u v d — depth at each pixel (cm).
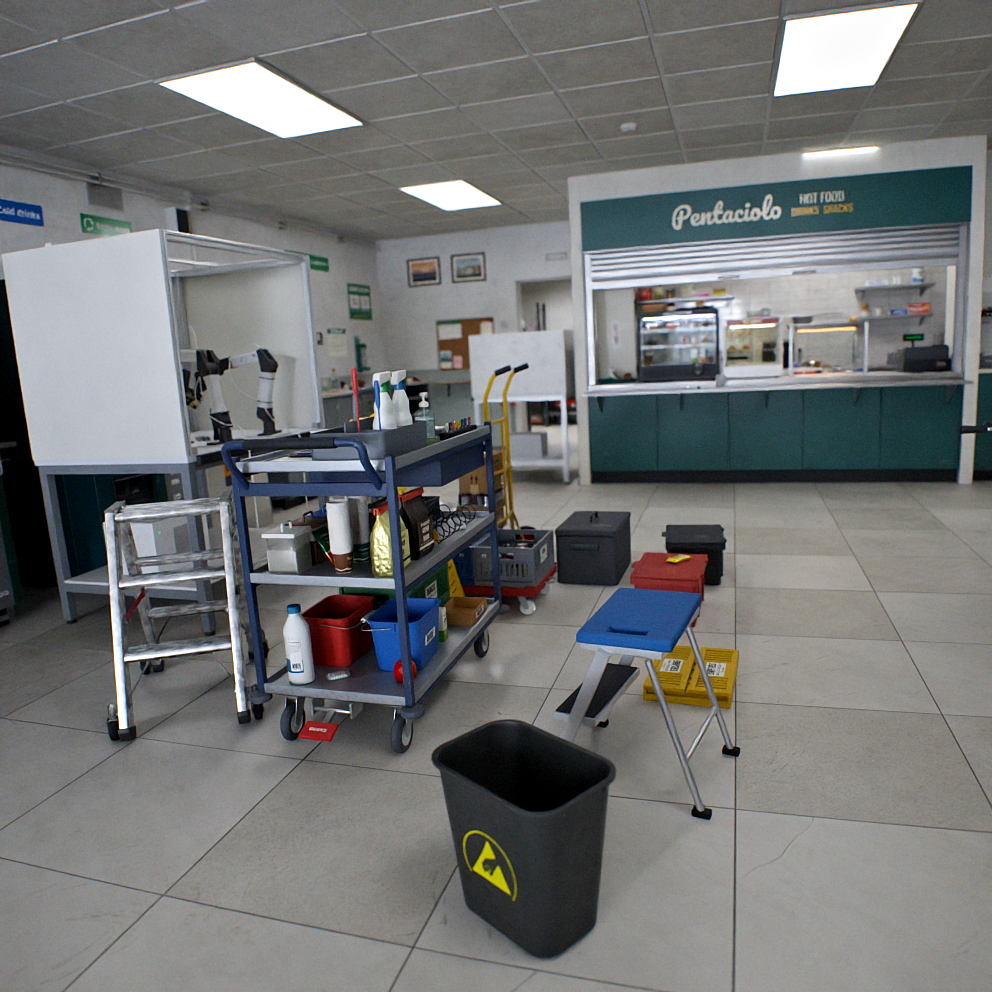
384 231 880.8
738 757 229.0
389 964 156.6
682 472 683.9
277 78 380.3
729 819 199.0
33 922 172.1
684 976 148.9
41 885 185.3
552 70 398.3
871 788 207.8
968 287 583.0
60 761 247.4
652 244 644.5
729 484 666.9
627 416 684.7
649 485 683.6
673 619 209.4
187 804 219.7
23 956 161.4
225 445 222.5
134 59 345.9
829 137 557.2
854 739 234.3
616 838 194.3
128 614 270.9
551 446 810.5
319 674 259.0
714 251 643.1
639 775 222.8
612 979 149.4
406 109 449.1
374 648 280.0
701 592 360.6
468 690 287.1
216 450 361.5
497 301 921.1
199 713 279.0
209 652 268.1
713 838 191.6
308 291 436.3
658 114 485.2
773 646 310.5
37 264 346.6
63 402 357.8
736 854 184.8
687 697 264.7
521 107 458.0
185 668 322.3
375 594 289.7
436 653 272.1
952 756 220.2
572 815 148.4
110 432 352.4
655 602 223.9
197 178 577.2
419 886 180.4
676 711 260.7
